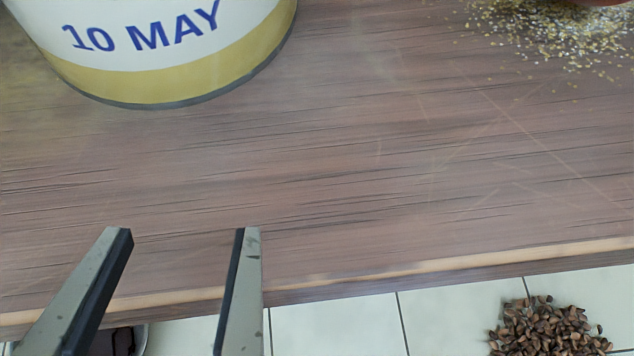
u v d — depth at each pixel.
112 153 0.169
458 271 0.152
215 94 0.176
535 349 0.546
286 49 0.187
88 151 0.170
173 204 0.160
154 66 0.156
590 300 0.586
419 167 0.163
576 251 0.150
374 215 0.156
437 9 0.194
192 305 0.151
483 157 0.164
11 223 0.159
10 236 0.157
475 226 0.153
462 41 0.187
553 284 0.595
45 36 0.152
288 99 0.177
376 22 0.192
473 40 0.187
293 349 0.570
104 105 0.178
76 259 0.152
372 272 0.148
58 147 0.171
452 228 0.153
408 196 0.159
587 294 0.589
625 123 0.168
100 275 0.100
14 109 0.179
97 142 0.171
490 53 0.184
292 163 0.165
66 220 0.158
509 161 0.163
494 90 0.176
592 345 0.551
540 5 0.193
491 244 0.151
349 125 0.171
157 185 0.163
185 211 0.159
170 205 0.160
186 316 0.162
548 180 0.160
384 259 0.149
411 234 0.153
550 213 0.155
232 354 0.083
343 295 0.162
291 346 0.572
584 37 0.186
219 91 0.176
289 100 0.177
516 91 0.176
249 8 0.157
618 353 0.559
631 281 0.594
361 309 0.588
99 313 0.096
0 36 0.194
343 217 0.156
